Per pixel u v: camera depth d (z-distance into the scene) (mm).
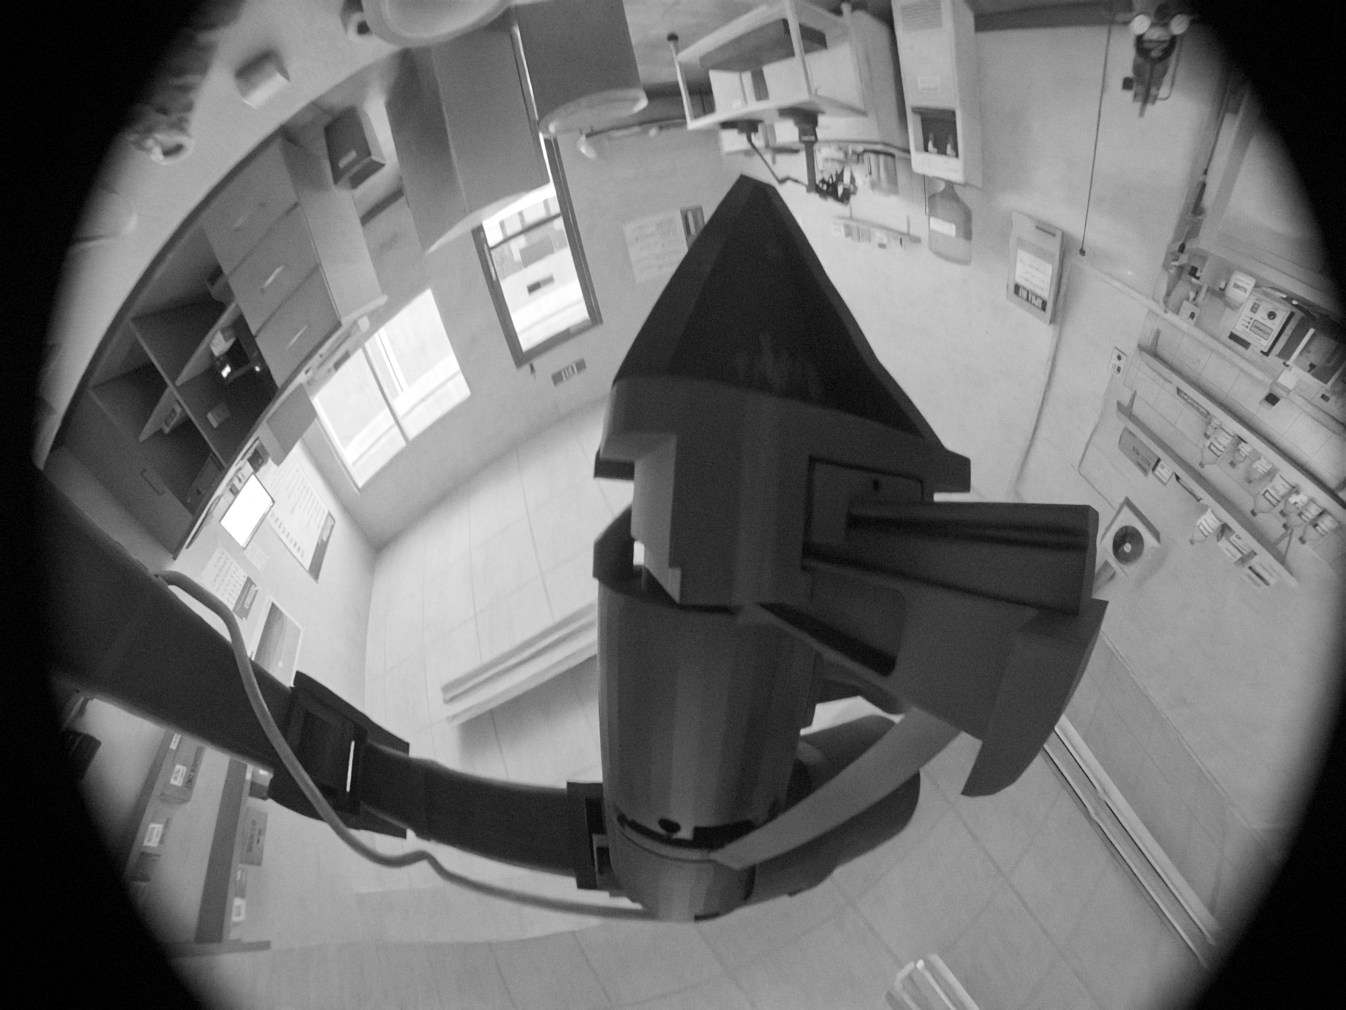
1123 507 756
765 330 68
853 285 2286
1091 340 754
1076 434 1043
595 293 2933
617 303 3095
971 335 1557
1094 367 792
